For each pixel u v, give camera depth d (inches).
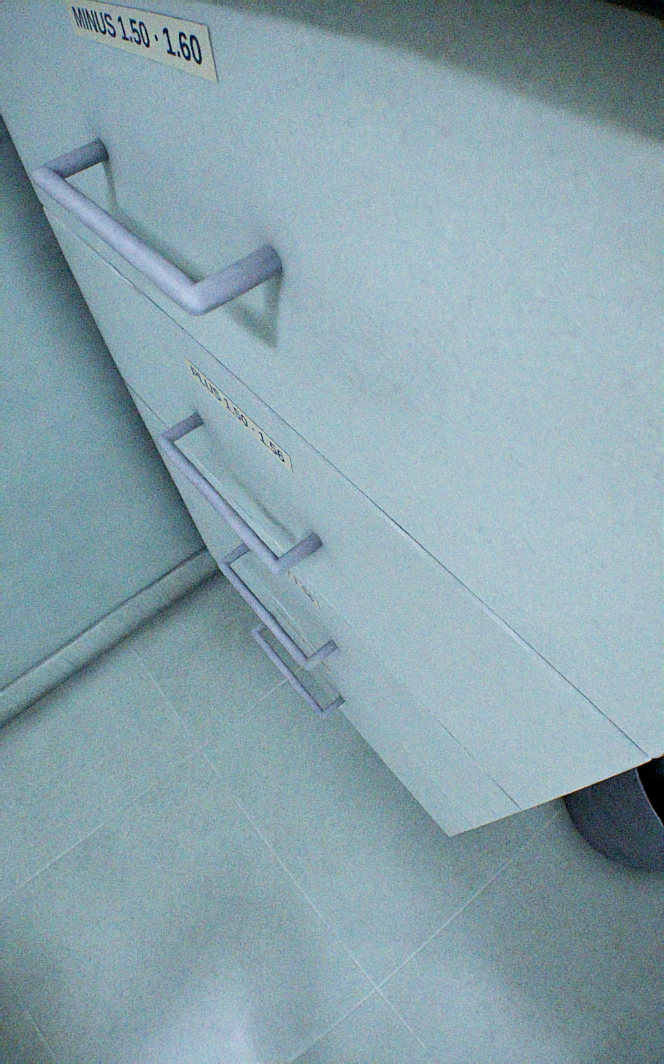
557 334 4.71
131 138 8.91
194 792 32.32
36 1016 26.48
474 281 5.09
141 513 31.05
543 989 25.91
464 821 21.43
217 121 6.70
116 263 14.03
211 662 36.33
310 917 28.60
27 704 35.21
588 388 4.78
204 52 5.97
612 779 22.95
